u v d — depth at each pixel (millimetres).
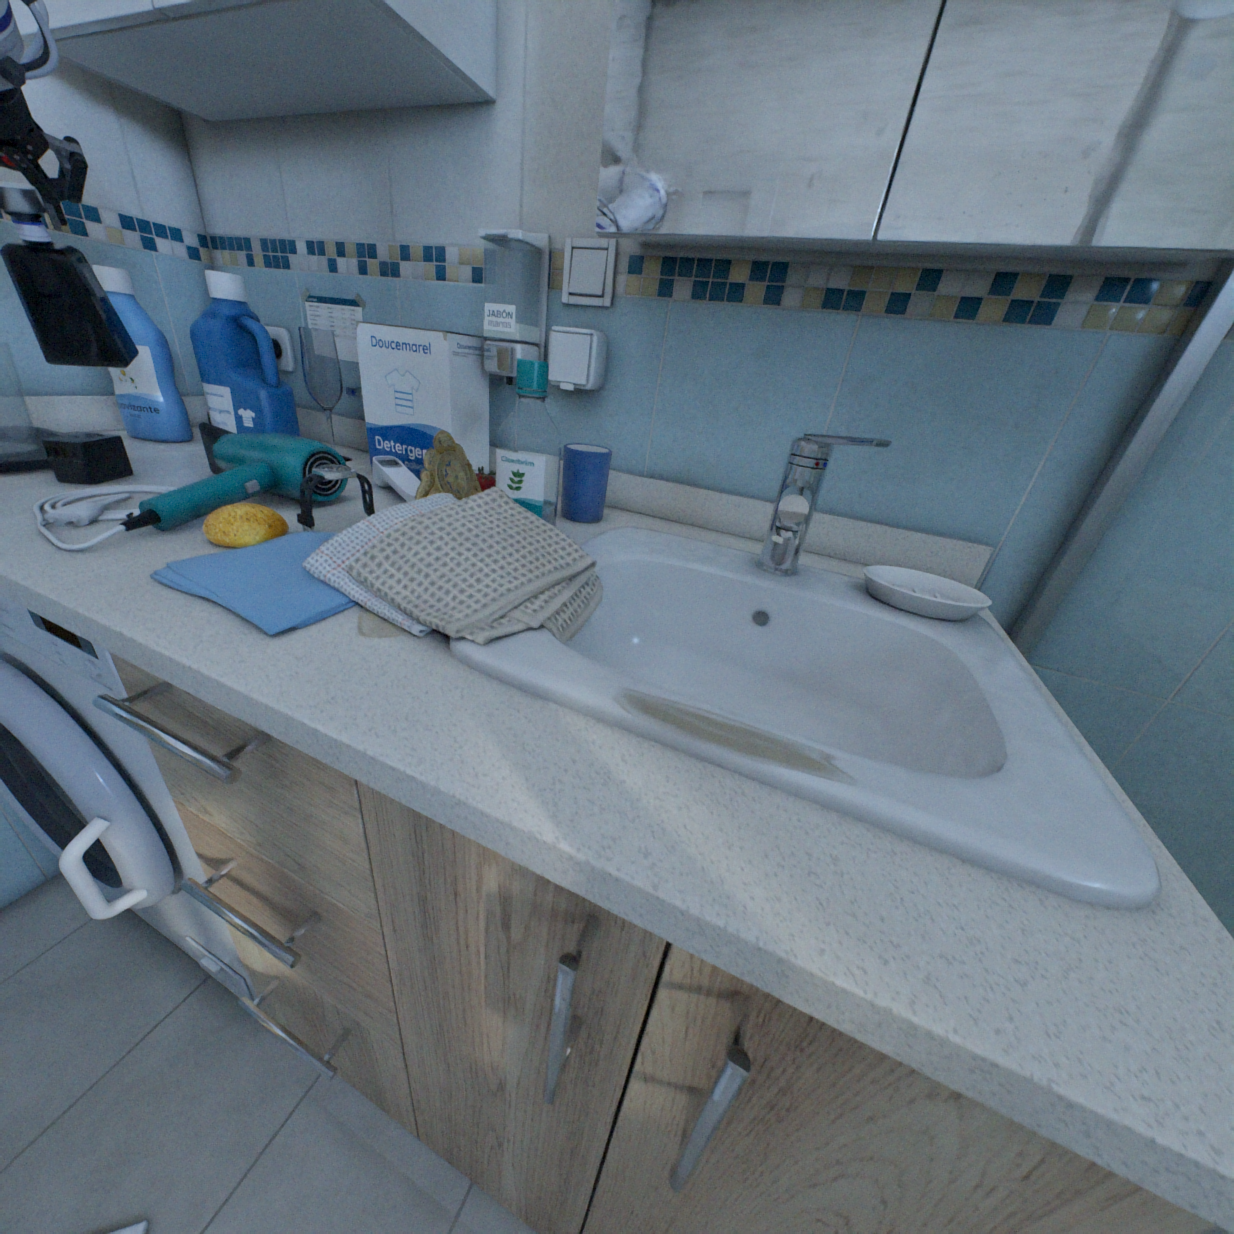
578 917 303
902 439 625
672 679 578
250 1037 826
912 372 595
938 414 601
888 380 608
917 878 241
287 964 452
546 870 246
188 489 525
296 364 993
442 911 376
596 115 626
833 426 651
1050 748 327
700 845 243
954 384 583
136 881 652
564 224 690
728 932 208
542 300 735
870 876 239
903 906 226
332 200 821
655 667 592
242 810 466
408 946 429
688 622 592
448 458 615
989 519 620
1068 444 563
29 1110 724
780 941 206
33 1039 793
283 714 296
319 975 569
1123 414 535
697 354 685
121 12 580
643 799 265
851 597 533
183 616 375
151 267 898
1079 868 240
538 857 244
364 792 354
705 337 672
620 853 234
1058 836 258
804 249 587
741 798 274
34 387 806
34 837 969
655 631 605
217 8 546
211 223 943
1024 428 573
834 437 482
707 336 671
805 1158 303
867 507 671
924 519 649
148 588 406
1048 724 352
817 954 203
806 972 198
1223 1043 190
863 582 581
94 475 618
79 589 392
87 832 585
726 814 263
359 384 947
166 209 895
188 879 506
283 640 361
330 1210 673
